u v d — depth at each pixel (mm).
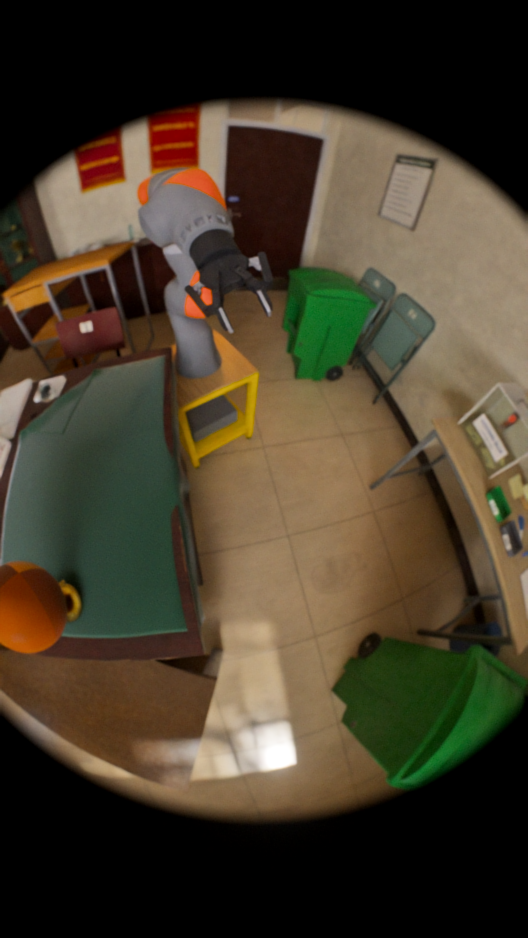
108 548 547
